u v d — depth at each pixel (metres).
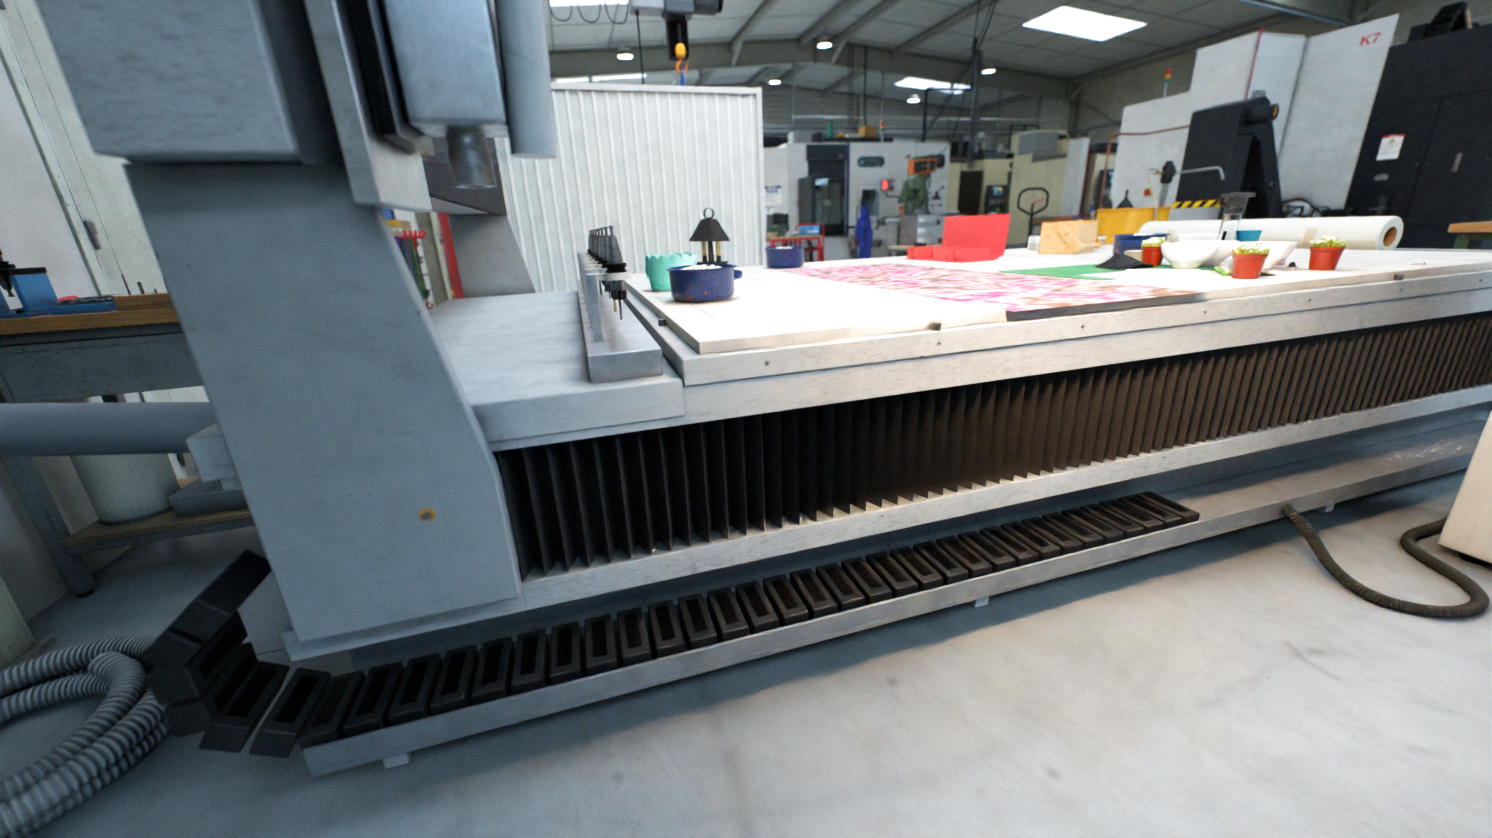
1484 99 4.423
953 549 1.410
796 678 1.274
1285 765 1.028
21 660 1.413
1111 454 1.496
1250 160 5.116
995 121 18.213
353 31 0.721
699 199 4.223
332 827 0.993
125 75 0.621
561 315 1.952
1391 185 4.983
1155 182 6.385
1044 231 2.910
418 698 1.024
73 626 1.565
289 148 0.683
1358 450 1.997
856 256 9.492
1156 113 6.273
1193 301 1.415
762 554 1.231
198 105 0.647
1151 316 1.358
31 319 1.450
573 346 1.401
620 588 1.149
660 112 3.975
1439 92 4.642
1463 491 1.544
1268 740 1.077
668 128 4.022
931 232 4.863
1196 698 1.176
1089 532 1.458
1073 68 14.118
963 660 1.305
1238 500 1.695
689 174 4.157
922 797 1.000
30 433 1.057
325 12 0.671
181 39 0.626
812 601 1.239
